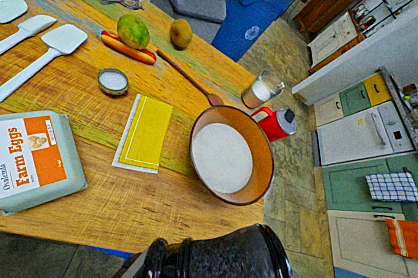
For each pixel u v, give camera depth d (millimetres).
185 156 419
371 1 2888
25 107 298
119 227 306
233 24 1461
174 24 476
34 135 238
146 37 394
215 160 379
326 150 1984
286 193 1662
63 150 249
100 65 392
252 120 420
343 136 1872
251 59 2214
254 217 459
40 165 230
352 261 1392
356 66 1874
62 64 352
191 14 885
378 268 1254
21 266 708
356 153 1688
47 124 249
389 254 1233
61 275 754
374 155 1548
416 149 1302
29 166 224
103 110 361
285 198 1631
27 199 216
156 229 334
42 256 746
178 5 822
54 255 765
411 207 1225
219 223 403
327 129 2082
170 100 455
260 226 88
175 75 494
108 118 360
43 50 343
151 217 337
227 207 429
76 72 360
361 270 1324
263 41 2574
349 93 2021
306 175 1930
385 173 1374
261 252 73
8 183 210
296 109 2349
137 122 380
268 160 410
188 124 456
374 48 1677
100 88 374
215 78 576
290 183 1744
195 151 367
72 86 347
